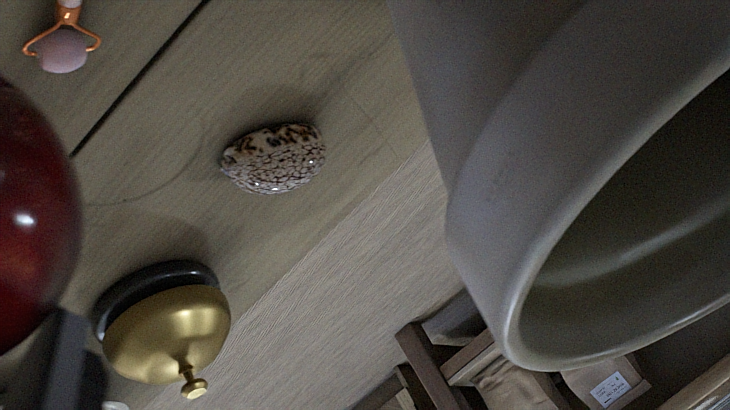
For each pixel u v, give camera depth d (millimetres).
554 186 303
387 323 3306
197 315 612
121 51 468
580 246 472
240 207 619
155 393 763
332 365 3365
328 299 2963
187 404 3073
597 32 295
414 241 2933
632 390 3070
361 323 3208
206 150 558
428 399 3633
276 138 558
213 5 474
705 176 493
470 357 3239
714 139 494
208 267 645
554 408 3144
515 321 351
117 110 498
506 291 334
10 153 161
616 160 288
